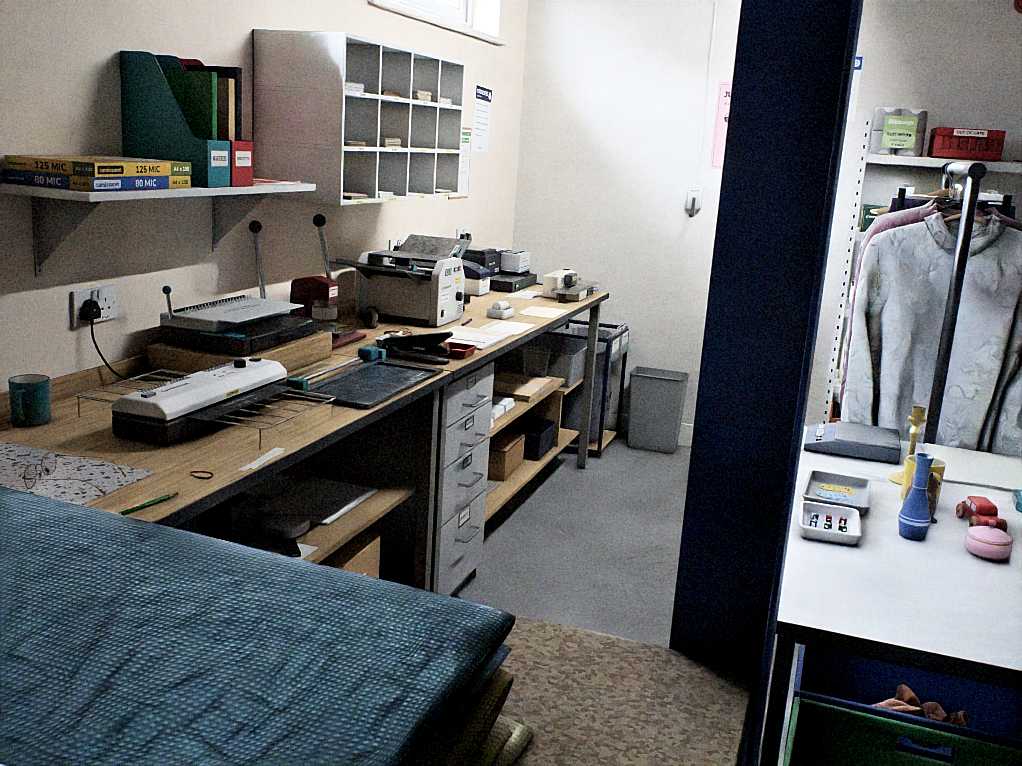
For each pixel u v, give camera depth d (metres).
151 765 0.209
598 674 0.315
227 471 1.922
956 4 4.435
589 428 4.737
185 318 2.571
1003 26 4.392
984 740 1.961
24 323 2.238
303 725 0.224
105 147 2.400
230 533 2.405
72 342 2.386
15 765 0.207
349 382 2.598
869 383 2.731
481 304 4.028
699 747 0.280
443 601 0.284
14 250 2.183
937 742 1.955
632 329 5.229
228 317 2.595
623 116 5.021
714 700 0.304
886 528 2.021
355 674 0.245
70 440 2.041
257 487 2.820
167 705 0.230
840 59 0.283
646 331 5.206
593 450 4.942
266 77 2.909
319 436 2.176
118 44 2.394
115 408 2.057
